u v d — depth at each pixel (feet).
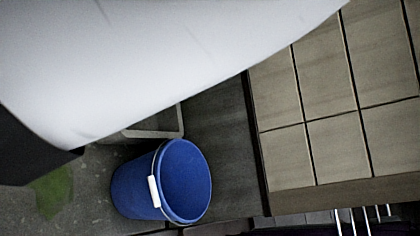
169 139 4.720
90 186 4.703
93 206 4.682
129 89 0.318
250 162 4.868
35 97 0.298
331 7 0.310
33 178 0.331
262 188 4.759
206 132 5.194
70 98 0.309
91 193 4.695
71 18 0.323
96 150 4.854
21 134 0.268
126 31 0.321
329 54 4.453
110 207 4.841
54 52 0.311
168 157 5.074
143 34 0.320
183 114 5.384
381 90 4.175
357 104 4.312
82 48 0.316
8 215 4.012
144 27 0.320
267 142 4.765
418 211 13.111
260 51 0.323
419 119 3.997
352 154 4.286
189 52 0.318
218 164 5.085
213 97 5.165
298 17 0.305
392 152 4.100
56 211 4.352
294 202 4.562
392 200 4.074
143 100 0.322
